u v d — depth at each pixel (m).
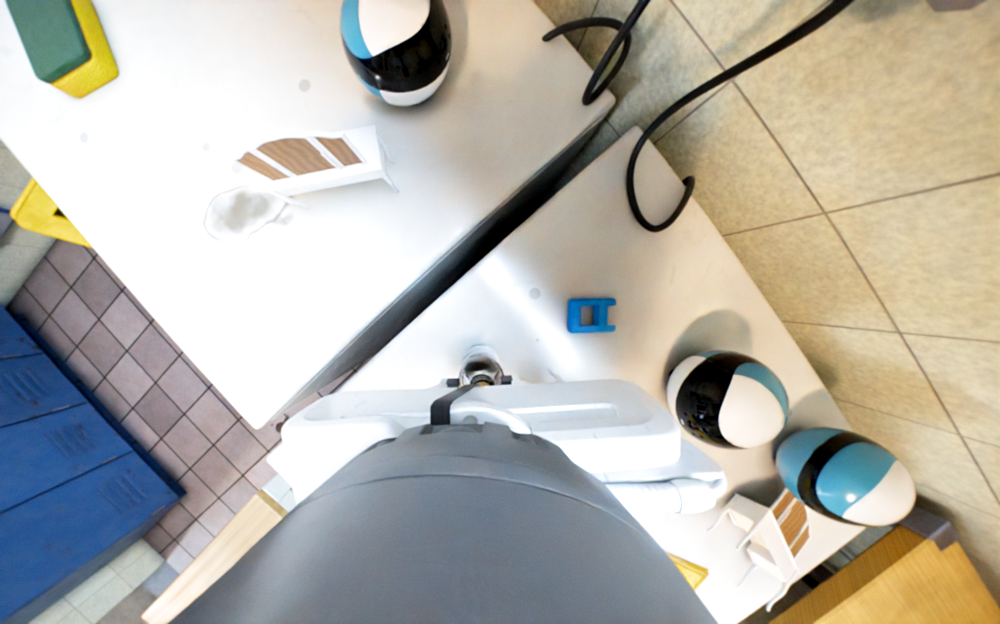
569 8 0.290
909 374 0.261
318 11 0.264
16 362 1.014
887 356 0.268
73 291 1.156
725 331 0.296
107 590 1.096
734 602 0.336
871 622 0.328
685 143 0.299
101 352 1.186
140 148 0.281
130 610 1.348
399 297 0.311
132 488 1.063
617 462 0.110
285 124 0.277
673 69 0.253
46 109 0.276
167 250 0.293
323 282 0.295
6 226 0.930
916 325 0.229
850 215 0.219
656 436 0.110
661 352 0.300
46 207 0.544
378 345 0.585
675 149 0.314
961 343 0.210
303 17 0.265
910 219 0.189
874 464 0.230
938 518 0.319
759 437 0.218
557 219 0.286
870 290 0.243
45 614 0.939
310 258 0.292
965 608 0.325
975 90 0.134
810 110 0.195
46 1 0.235
